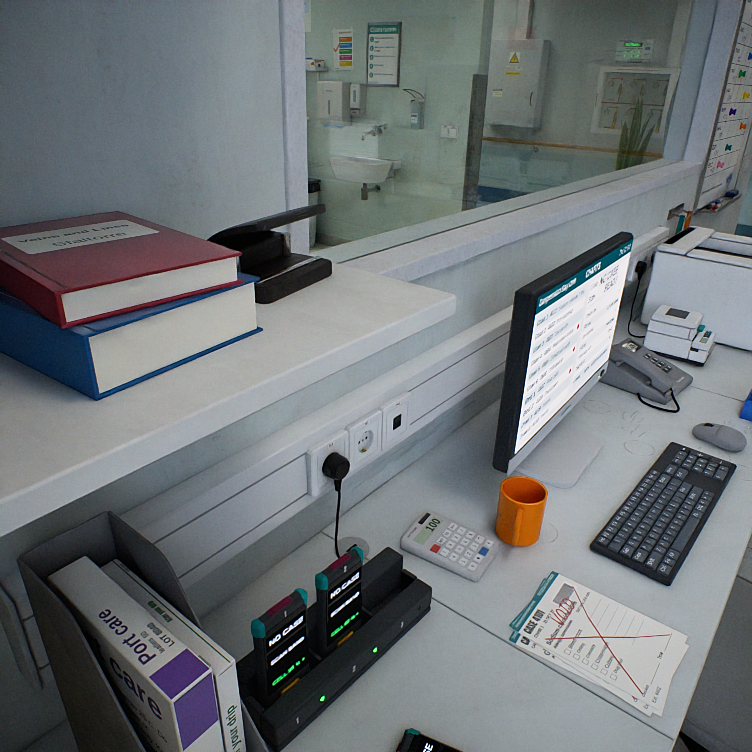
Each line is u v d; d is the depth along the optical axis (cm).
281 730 69.4
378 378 105.5
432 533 103.7
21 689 68.0
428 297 57.6
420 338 114.2
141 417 36.5
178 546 74.7
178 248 45.2
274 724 69.0
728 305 180.8
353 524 108.0
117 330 38.3
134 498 72.9
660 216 223.9
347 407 96.1
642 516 109.1
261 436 87.5
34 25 49.9
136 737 50.6
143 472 72.8
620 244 123.0
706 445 134.3
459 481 120.3
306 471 90.9
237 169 70.5
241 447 84.9
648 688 79.2
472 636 86.8
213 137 66.7
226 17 63.5
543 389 107.8
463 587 95.2
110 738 56.3
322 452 90.6
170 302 41.6
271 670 70.3
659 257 188.7
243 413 40.5
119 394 39.0
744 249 201.7
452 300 58.1
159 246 45.6
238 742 56.3
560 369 112.8
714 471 122.3
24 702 68.8
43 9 50.1
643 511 110.2
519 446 106.0
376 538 104.9
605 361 140.4
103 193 58.9
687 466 123.5
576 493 117.6
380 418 100.6
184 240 47.4
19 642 61.1
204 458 80.0
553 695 78.6
